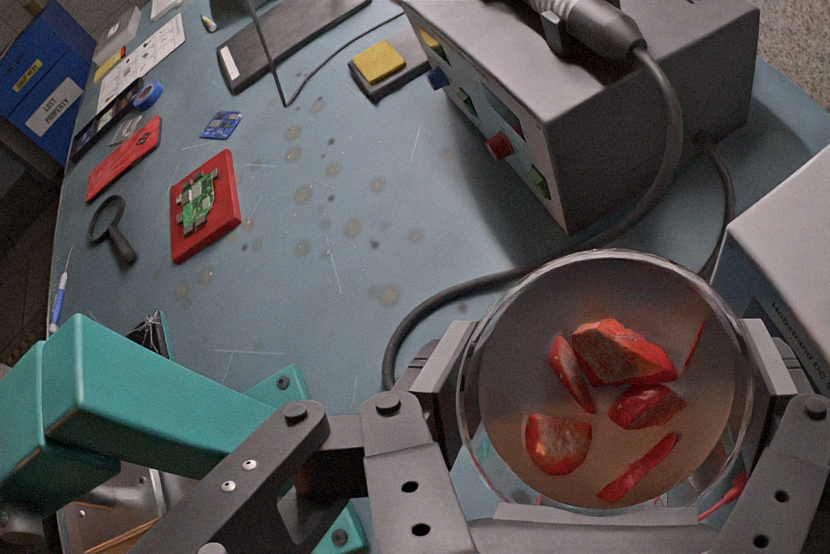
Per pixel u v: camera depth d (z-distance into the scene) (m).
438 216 0.408
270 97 0.584
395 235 0.415
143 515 0.268
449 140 0.440
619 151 0.293
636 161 0.308
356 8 0.599
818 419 0.066
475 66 0.300
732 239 0.167
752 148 0.326
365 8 0.605
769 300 0.159
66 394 0.167
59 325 0.570
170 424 0.210
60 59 1.711
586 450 0.114
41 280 2.180
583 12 0.233
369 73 0.495
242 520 0.077
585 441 0.114
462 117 0.447
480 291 0.365
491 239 0.381
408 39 0.512
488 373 0.123
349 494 0.101
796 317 0.144
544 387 0.118
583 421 0.115
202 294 0.474
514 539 0.064
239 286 0.458
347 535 0.306
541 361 0.118
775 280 0.151
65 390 0.169
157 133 0.653
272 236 0.470
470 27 0.310
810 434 0.063
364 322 0.390
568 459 0.114
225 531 0.073
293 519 0.098
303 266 0.438
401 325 0.367
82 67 1.802
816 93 0.330
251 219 0.492
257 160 0.533
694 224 0.323
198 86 0.686
